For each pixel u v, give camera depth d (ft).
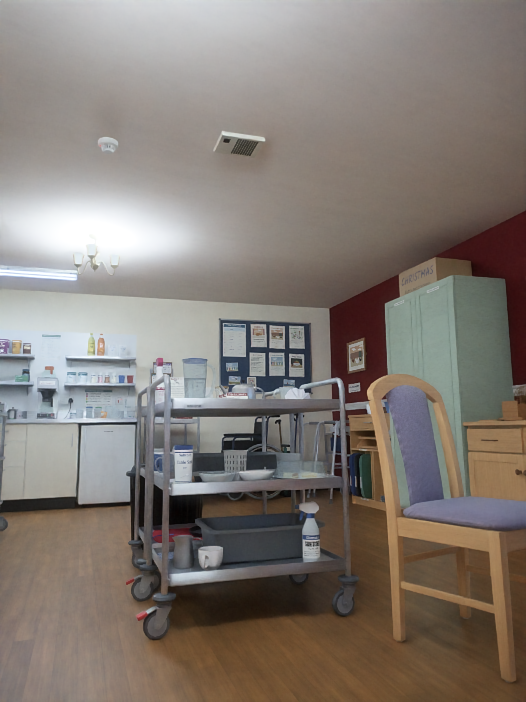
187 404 7.385
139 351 22.132
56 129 10.045
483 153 11.101
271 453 10.607
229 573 7.251
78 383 20.501
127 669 6.074
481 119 9.895
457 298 14.017
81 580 9.722
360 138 10.440
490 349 14.102
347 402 22.919
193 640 6.858
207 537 8.268
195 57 8.160
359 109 9.509
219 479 7.486
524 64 8.460
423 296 15.217
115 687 5.662
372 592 8.764
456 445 13.719
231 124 9.909
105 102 9.239
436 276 15.154
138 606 8.216
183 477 7.343
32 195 12.789
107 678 5.869
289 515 9.238
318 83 8.790
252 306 23.825
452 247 16.719
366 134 10.304
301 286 21.023
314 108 9.457
